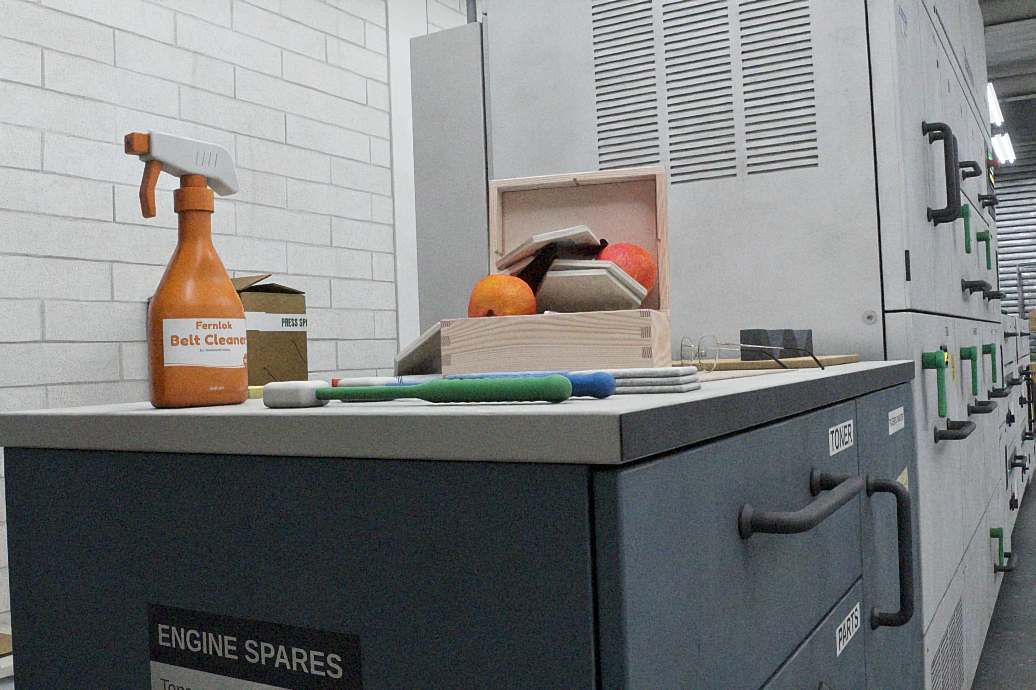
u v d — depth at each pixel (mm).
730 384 818
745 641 712
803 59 1600
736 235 1657
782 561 806
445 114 1963
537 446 551
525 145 1868
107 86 2627
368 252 3588
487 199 1920
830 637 947
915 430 1515
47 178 2459
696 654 622
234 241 3014
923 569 1517
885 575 1222
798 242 1604
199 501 698
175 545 711
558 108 1831
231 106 3024
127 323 2655
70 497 775
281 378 2632
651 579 563
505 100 1891
